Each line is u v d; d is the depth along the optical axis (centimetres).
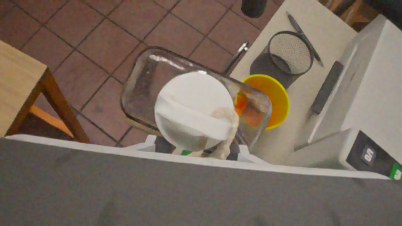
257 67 61.8
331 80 57.3
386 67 47.7
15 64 58.0
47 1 139.6
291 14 67.5
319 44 66.5
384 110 45.2
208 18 150.3
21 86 57.0
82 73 132.8
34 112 111.4
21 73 57.7
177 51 142.7
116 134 128.2
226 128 15.8
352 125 43.4
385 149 43.4
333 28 68.6
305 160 47.8
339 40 67.9
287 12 66.5
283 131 59.4
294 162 51.9
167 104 15.6
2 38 130.9
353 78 50.4
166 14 147.6
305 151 50.5
